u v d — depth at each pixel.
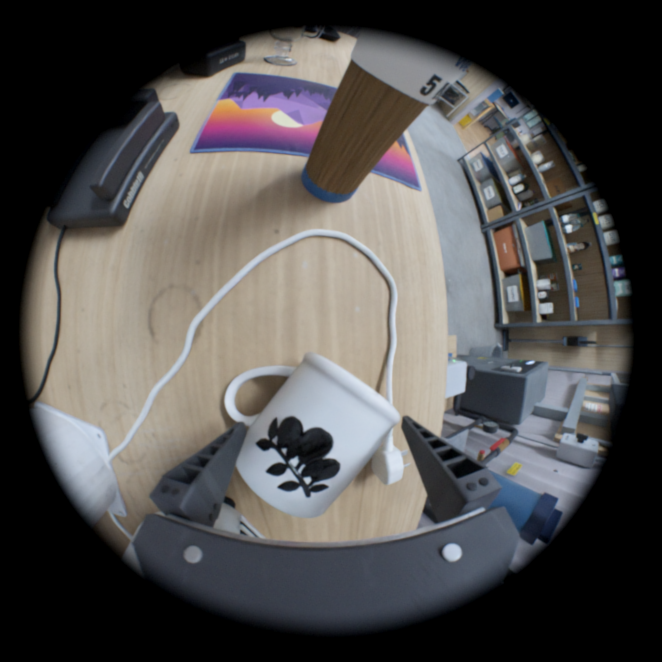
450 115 1.792
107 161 0.066
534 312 1.261
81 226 0.090
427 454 0.080
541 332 1.430
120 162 0.077
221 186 0.152
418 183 0.231
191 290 0.148
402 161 0.225
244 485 0.158
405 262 0.217
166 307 0.141
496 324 1.698
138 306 0.131
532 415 0.634
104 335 0.117
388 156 0.216
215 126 0.141
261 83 0.153
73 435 0.081
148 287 0.134
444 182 1.563
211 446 0.087
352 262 0.195
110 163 0.068
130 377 0.127
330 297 0.188
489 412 0.742
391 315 0.203
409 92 0.056
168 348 0.141
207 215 0.150
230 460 0.090
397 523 0.222
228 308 0.159
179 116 0.123
